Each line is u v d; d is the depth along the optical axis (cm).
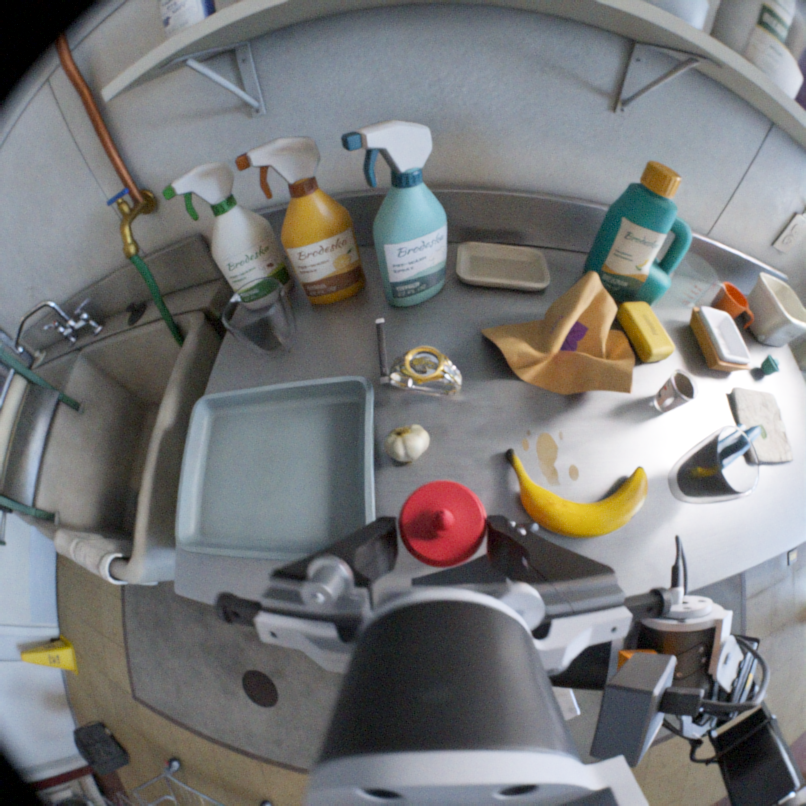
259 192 36.9
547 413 38.3
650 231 32.8
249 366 39.6
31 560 59.5
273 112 24.5
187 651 86.4
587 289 35.2
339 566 9.7
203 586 27.8
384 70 22.3
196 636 90.5
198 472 32.5
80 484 44.2
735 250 43.3
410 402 38.1
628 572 31.0
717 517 33.4
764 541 31.7
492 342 42.0
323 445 35.3
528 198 41.6
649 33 9.3
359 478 34.0
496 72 23.2
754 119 17.4
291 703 85.2
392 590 8.3
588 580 10.4
